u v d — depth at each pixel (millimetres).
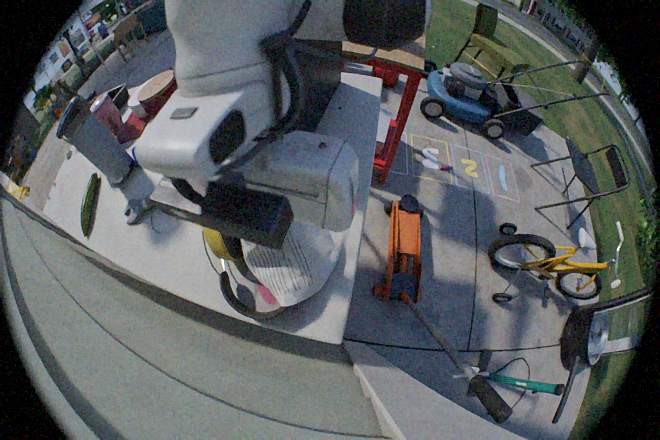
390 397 214
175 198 159
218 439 90
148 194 405
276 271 311
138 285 595
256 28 97
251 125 132
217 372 208
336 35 150
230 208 151
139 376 115
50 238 378
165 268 351
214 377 194
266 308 332
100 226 381
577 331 735
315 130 448
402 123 822
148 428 68
